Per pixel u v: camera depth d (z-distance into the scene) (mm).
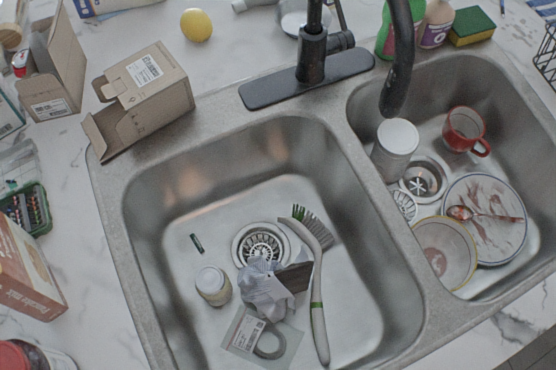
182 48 844
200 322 822
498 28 884
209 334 814
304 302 842
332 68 809
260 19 876
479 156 940
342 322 825
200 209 908
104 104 791
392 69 500
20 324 620
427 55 837
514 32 882
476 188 927
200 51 840
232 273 867
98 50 850
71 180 726
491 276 853
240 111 777
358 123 909
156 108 719
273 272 691
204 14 814
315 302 815
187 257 877
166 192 822
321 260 852
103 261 668
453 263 858
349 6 895
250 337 794
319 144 824
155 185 786
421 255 670
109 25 881
